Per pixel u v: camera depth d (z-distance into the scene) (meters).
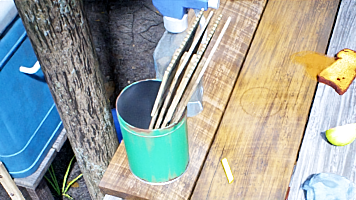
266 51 0.925
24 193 1.350
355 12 0.990
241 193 0.749
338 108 0.850
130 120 0.734
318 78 0.880
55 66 0.656
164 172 0.728
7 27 1.068
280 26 0.964
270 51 0.925
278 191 0.753
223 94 0.861
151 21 2.095
